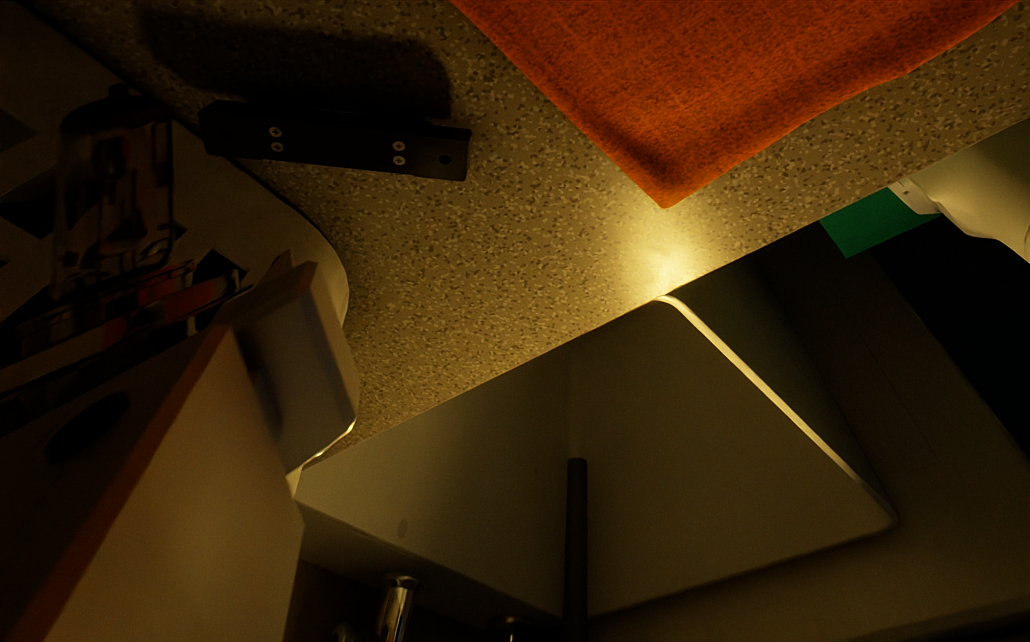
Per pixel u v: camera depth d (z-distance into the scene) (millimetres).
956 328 1690
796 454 505
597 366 734
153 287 77
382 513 430
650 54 169
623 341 739
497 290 246
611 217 225
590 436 658
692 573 486
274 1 174
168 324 67
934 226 1463
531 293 248
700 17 163
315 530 408
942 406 482
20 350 207
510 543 513
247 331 64
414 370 276
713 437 565
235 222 188
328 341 70
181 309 74
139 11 175
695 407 602
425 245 231
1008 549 391
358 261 235
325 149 181
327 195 216
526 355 271
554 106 197
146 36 179
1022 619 377
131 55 183
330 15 177
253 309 66
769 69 174
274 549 52
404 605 433
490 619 508
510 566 499
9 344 203
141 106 90
